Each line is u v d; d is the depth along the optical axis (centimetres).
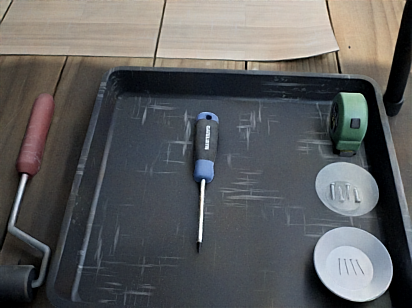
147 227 56.5
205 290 51.6
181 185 60.1
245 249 54.5
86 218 56.7
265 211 57.5
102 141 63.0
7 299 49.2
